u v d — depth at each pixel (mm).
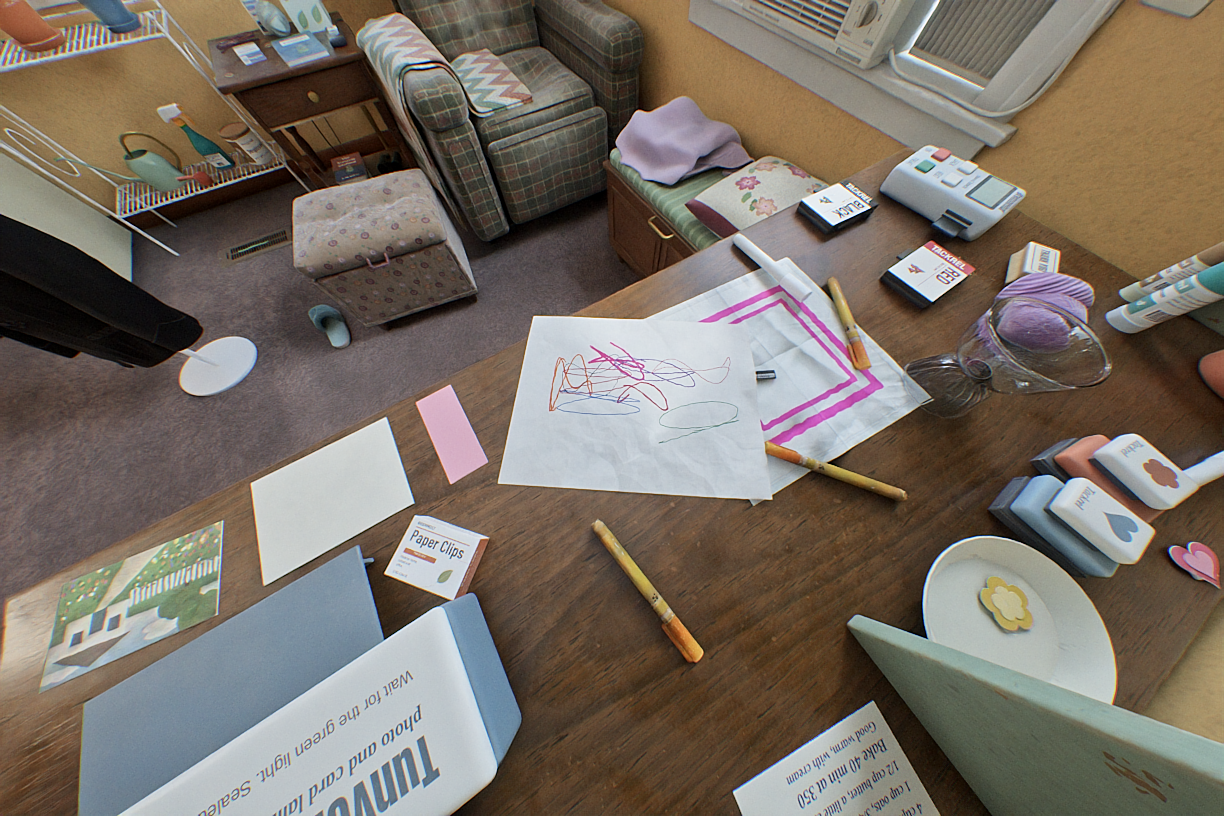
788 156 959
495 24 1245
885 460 320
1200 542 287
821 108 829
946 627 259
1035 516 271
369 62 1090
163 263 1478
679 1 1007
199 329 1006
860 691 247
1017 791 183
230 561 287
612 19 1089
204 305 1374
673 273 425
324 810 175
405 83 934
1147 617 265
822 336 380
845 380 356
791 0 720
